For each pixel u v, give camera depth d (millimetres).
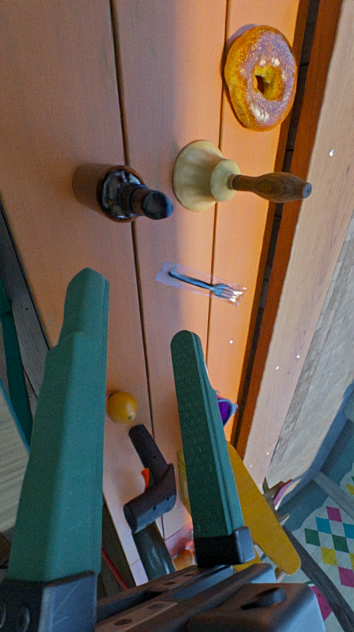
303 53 347
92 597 54
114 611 76
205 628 55
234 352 571
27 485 68
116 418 403
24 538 60
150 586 88
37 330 1298
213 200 318
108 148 272
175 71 271
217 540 104
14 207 253
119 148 277
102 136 264
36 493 64
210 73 290
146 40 247
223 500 108
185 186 321
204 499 112
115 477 551
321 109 334
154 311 403
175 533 901
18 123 227
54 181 261
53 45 216
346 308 3188
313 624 60
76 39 221
